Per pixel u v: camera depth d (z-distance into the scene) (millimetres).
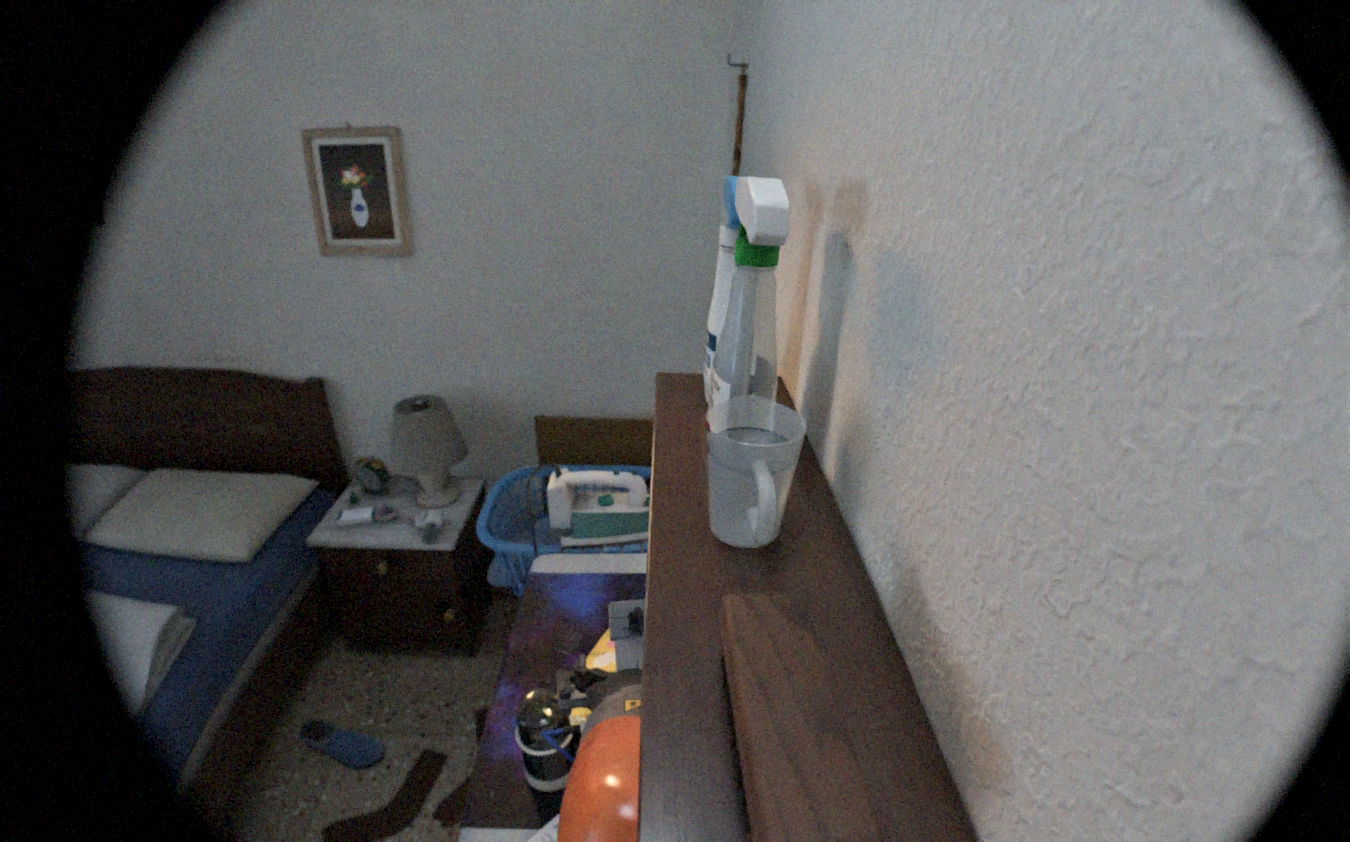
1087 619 197
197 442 1727
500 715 813
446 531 1660
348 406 1775
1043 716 217
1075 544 206
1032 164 232
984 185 271
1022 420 241
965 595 284
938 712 305
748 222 418
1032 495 233
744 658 280
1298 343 122
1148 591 170
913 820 259
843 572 414
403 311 1652
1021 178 240
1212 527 148
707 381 625
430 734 1644
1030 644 229
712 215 1610
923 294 339
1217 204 145
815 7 588
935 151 322
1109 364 191
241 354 1654
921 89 338
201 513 1477
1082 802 189
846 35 483
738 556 421
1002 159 254
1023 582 237
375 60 1333
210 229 1469
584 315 1712
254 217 1473
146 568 1406
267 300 1587
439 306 1656
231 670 1291
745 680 269
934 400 323
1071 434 210
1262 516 132
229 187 1424
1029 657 229
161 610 1181
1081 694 197
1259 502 133
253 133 1369
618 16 1352
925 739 299
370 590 1675
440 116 1418
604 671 588
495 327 1703
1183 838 142
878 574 400
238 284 1554
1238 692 134
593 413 1869
